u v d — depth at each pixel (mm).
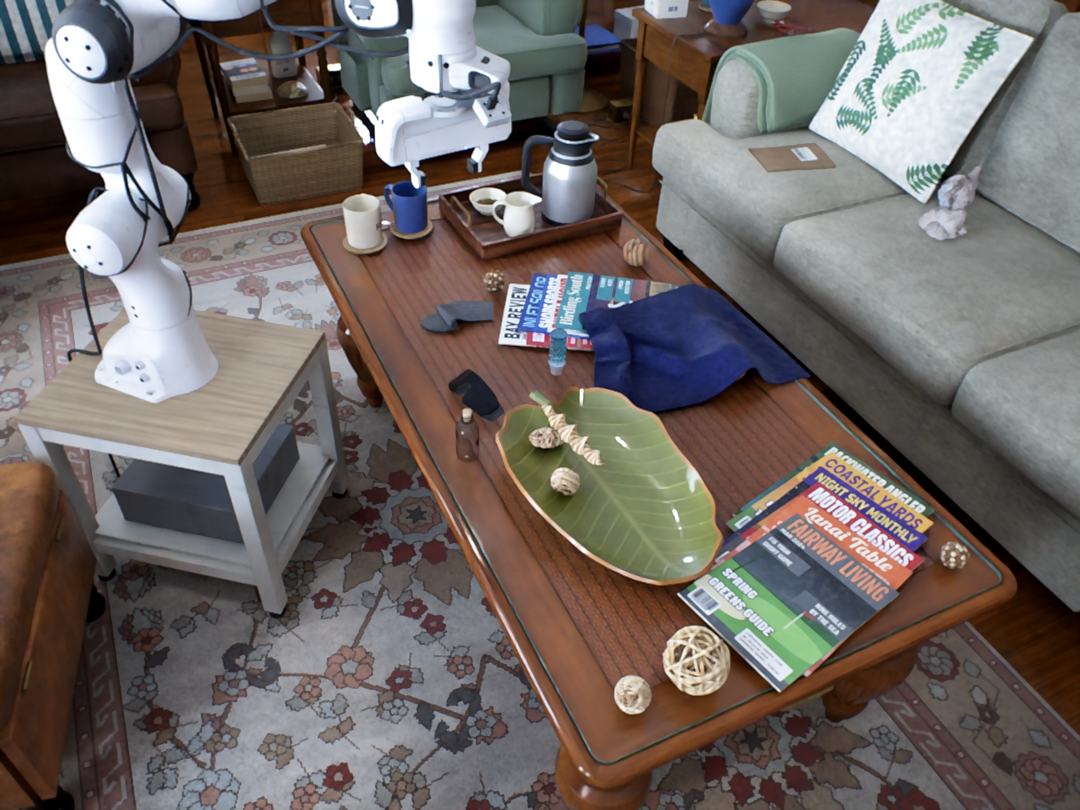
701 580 1276
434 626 1820
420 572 1923
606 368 1663
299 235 2960
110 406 1583
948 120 2218
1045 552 1813
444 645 1787
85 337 2498
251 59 3448
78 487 1707
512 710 1685
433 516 2045
